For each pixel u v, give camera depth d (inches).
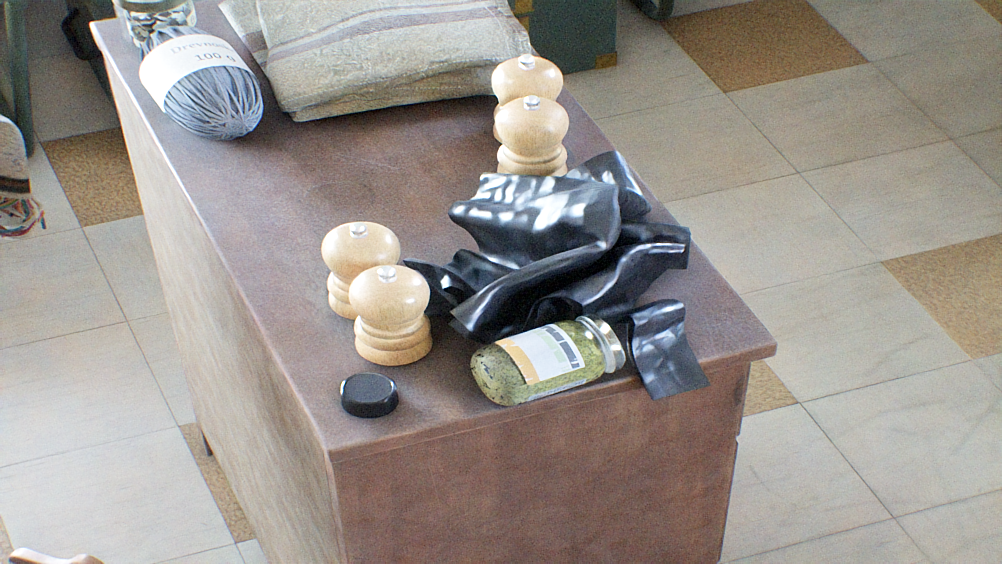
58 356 101.93
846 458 96.19
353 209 65.82
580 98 117.59
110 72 74.91
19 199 72.91
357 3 71.79
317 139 68.59
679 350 60.41
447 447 60.51
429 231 64.96
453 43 68.52
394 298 57.96
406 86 68.85
